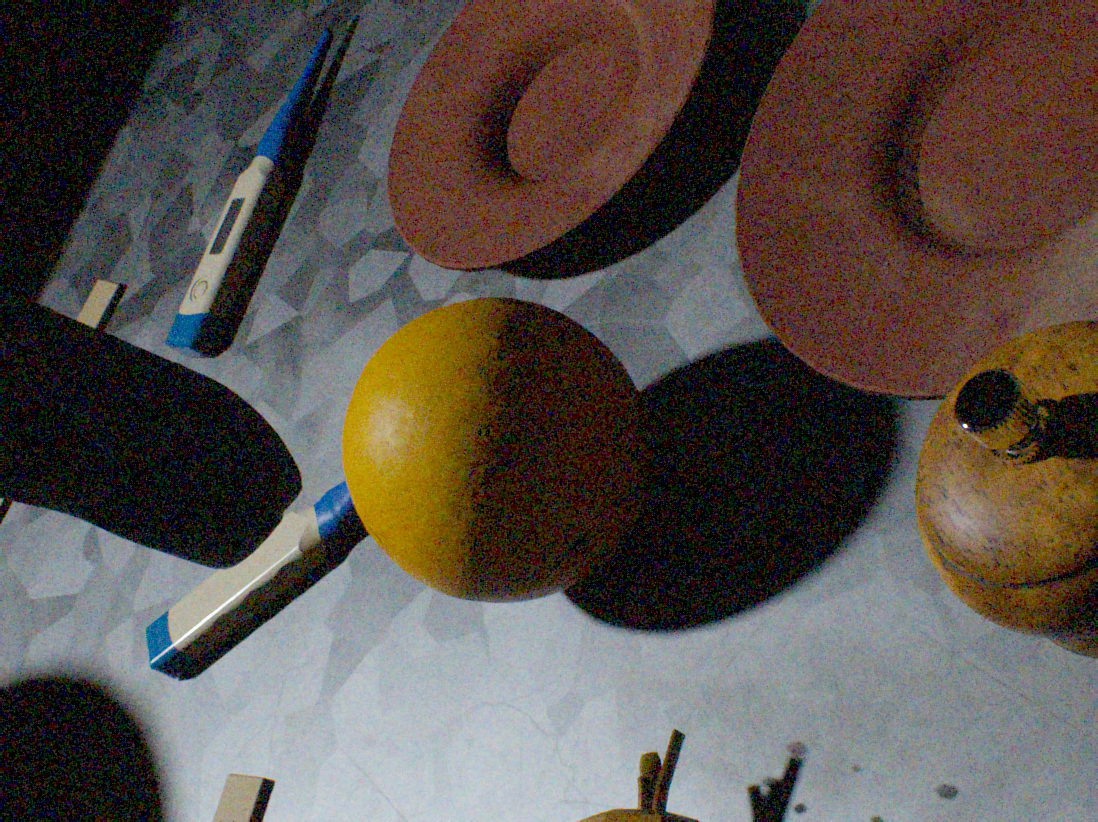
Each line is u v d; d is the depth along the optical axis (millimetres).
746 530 479
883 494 457
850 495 463
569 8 600
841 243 480
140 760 593
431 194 597
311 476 601
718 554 482
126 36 817
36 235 789
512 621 517
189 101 756
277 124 684
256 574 577
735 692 459
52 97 797
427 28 671
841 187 489
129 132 777
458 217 583
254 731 565
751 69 554
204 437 189
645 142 541
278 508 193
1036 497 282
